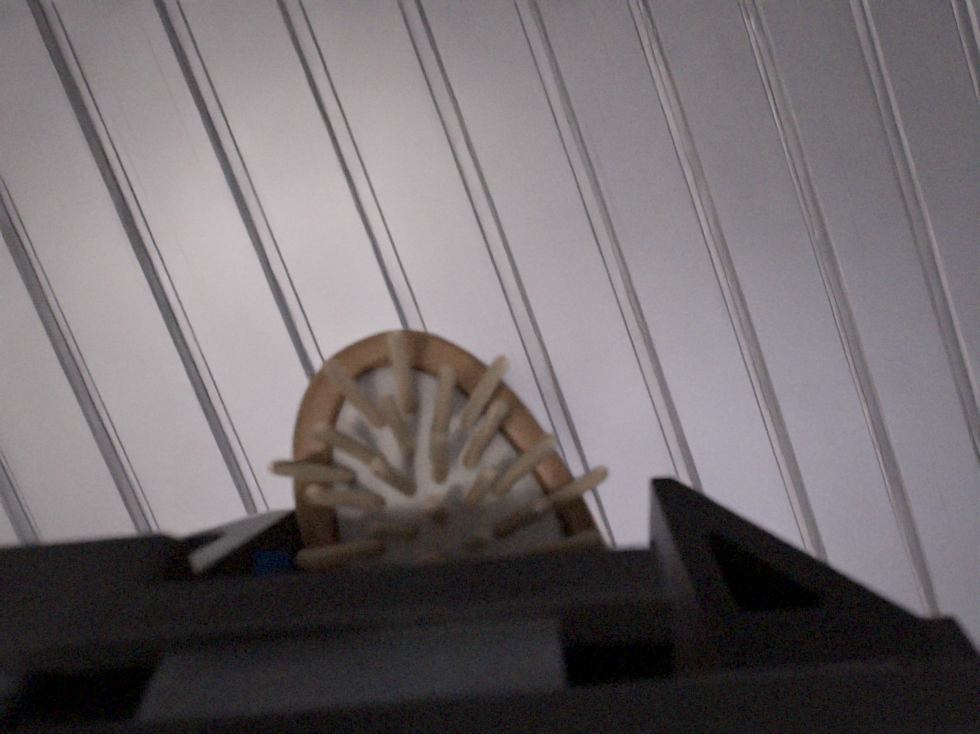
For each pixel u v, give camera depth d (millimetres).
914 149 375
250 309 353
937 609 406
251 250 350
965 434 393
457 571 76
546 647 69
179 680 70
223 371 355
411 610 72
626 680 77
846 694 59
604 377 372
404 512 137
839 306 389
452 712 61
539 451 126
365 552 131
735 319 388
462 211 357
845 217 375
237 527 118
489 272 362
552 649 69
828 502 390
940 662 61
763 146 367
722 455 382
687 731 58
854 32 366
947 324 392
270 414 359
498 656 69
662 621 73
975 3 370
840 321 393
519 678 67
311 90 345
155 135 341
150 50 337
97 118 349
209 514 361
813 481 388
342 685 68
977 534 400
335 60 345
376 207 365
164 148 342
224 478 360
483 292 362
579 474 389
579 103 357
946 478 395
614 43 356
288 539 127
